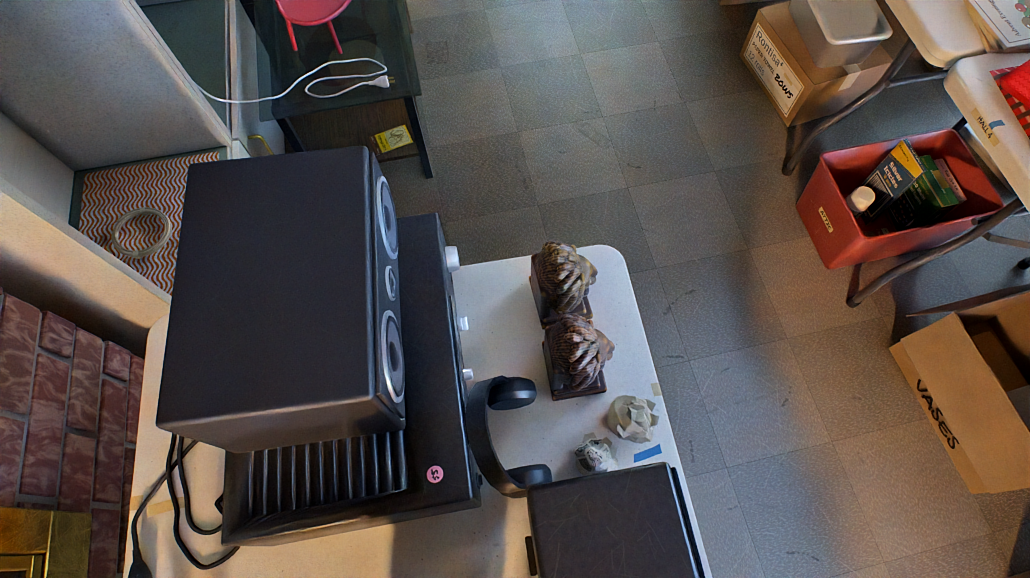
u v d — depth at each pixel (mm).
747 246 1801
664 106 2030
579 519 483
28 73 1149
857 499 1495
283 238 603
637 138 1970
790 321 1699
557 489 493
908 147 1602
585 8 2226
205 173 635
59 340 846
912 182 1616
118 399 951
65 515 762
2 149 1194
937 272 1771
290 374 543
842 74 1834
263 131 1670
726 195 1879
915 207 1716
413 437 677
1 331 751
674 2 2246
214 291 577
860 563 1433
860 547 1448
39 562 711
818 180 1695
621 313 904
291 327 562
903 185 1644
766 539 1453
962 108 1129
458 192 1871
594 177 1902
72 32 1094
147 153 1405
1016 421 1311
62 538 750
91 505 851
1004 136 1058
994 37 1137
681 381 1619
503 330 890
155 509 777
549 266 788
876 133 1991
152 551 757
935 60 1176
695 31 2182
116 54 1155
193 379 540
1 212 718
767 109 2030
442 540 766
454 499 649
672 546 476
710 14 2221
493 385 787
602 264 939
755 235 1818
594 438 801
